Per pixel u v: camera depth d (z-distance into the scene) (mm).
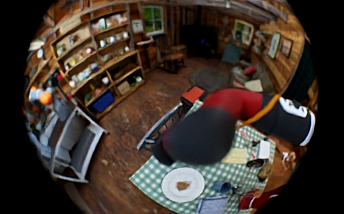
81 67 997
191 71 2520
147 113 1572
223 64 2916
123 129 1329
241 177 261
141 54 2253
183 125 106
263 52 1312
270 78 914
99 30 870
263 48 1241
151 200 516
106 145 1078
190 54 3520
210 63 2914
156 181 344
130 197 501
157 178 360
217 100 133
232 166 350
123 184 651
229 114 99
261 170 202
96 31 834
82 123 1156
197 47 2982
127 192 560
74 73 903
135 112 1589
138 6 1315
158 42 2344
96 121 1395
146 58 2426
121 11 928
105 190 463
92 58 1129
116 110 1618
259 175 182
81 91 1146
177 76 2353
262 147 342
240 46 2314
